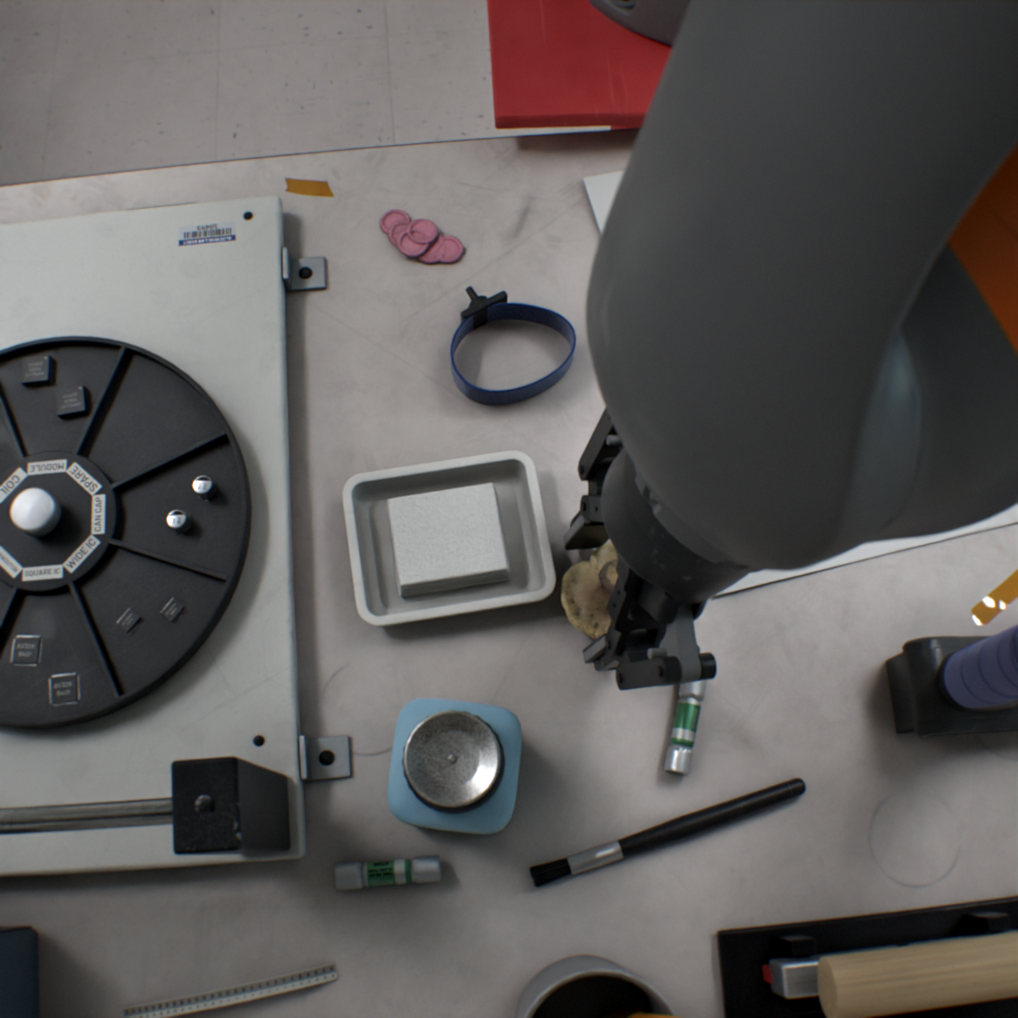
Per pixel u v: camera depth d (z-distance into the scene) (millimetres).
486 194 652
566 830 529
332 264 634
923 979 419
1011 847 528
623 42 656
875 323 201
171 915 512
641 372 252
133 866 503
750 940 505
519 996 502
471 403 605
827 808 534
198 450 562
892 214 188
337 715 546
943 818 532
